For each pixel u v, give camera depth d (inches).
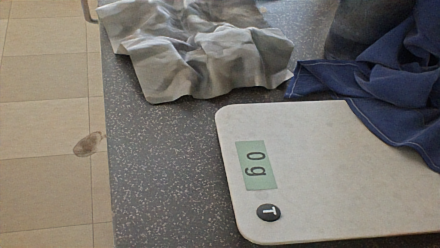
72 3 82.81
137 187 15.37
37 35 75.52
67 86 67.19
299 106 17.64
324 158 15.85
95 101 65.29
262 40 19.29
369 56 18.09
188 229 14.36
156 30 20.67
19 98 64.90
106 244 49.74
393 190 15.04
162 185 15.49
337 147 16.25
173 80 18.21
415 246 14.36
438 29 17.16
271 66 19.80
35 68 69.65
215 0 21.82
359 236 13.78
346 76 19.28
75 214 52.16
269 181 15.01
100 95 66.21
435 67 17.75
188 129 17.37
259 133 16.53
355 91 18.40
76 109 63.96
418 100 16.67
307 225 13.93
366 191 14.95
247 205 14.33
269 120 17.02
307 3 24.24
